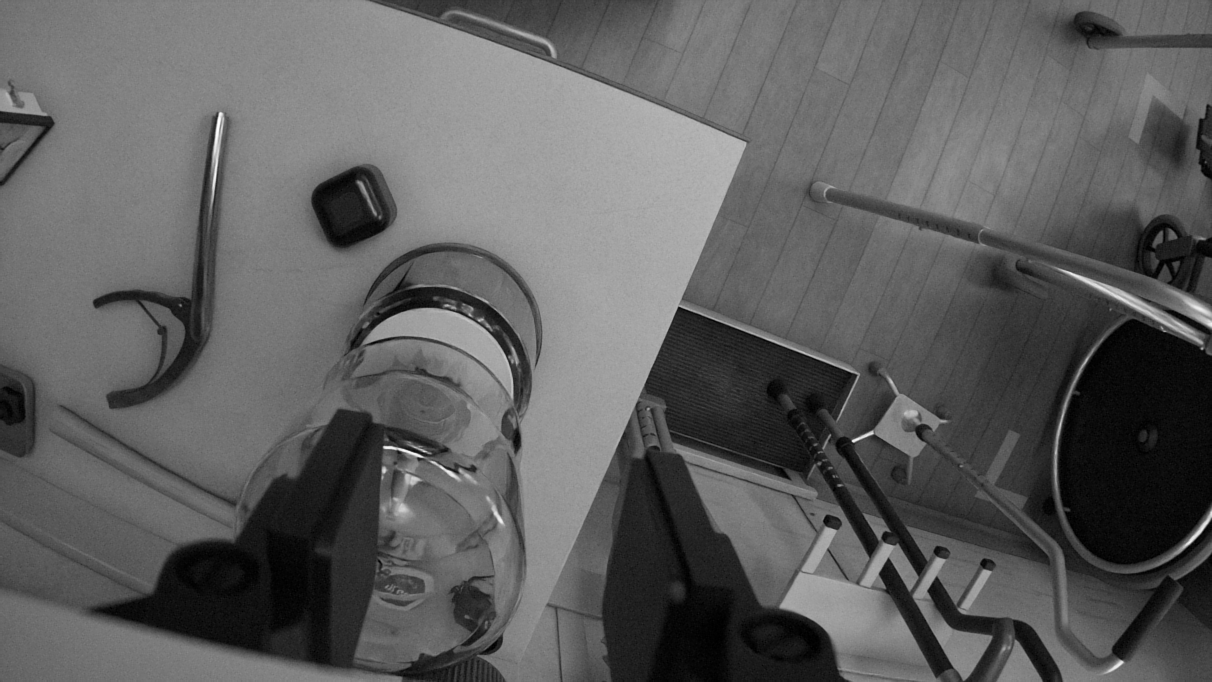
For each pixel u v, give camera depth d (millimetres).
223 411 583
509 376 469
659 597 90
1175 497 1168
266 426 590
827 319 1482
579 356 598
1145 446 1275
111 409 574
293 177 543
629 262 582
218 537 612
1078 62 1388
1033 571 1505
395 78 532
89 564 535
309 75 524
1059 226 1478
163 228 541
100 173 523
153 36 501
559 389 603
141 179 529
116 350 561
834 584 876
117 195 530
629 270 584
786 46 1340
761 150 1387
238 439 591
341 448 100
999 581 1373
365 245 561
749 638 82
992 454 1604
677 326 1414
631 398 610
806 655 80
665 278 588
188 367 564
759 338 1434
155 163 527
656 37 1319
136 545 579
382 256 565
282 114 530
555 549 639
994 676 664
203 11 501
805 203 1419
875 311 1487
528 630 659
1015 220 1466
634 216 574
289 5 509
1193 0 1364
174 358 568
